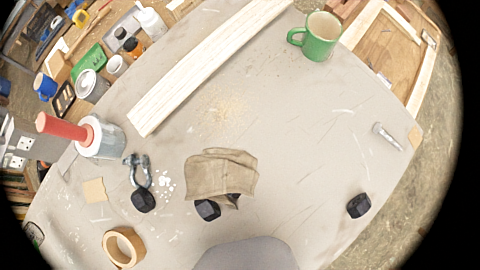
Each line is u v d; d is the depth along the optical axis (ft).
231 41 1.448
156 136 1.538
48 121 0.864
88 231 1.390
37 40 5.295
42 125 0.832
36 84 1.933
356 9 2.431
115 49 2.116
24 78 6.123
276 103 1.481
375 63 2.199
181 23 1.786
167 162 1.475
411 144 1.222
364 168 1.261
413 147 1.208
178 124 1.539
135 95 1.657
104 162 1.542
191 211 1.359
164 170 1.462
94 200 1.454
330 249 1.136
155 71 1.687
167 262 1.262
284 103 1.473
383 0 2.318
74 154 1.588
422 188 3.191
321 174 1.307
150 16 1.664
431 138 3.459
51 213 1.477
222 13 1.754
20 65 4.250
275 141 1.414
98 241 1.356
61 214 1.462
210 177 1.299
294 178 1.329
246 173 1.300
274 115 1.461
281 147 1.397
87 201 1.459
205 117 1.525
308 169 1.331
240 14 1.492
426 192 3.123
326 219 1.212
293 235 1.218
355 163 1.284
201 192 1.304
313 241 1.180
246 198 1.338
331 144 1.349
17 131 0.896
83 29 2.355
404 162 1.200
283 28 1.635
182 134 1.515
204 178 1.331
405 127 1.270
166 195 1.411
